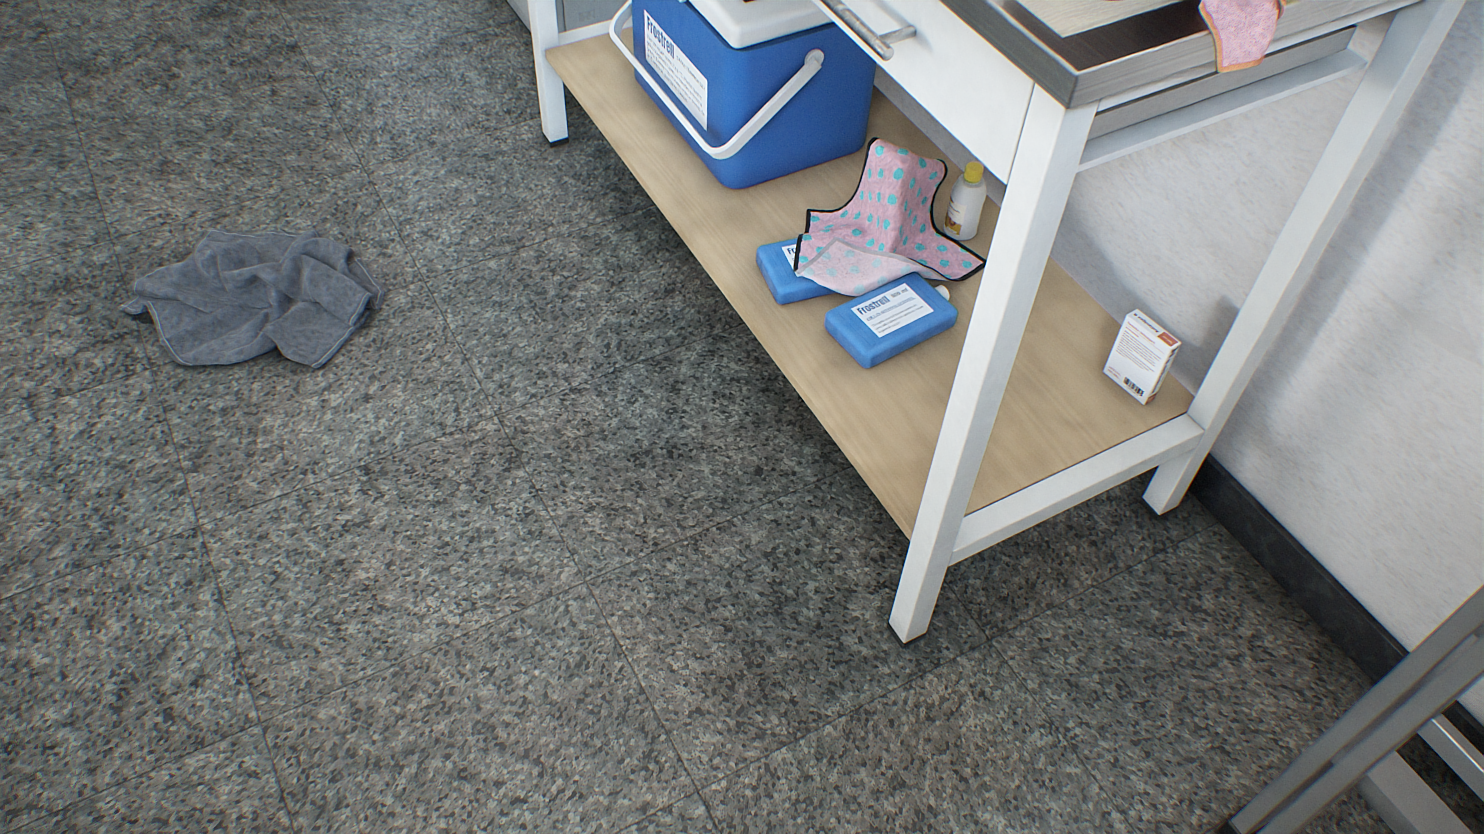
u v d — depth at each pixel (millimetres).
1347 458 1373
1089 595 1516
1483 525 1242
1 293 1793
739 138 1604
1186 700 1425
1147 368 1429
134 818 1288
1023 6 827
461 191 1984
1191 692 1433
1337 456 1386
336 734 1359
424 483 1592
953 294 1580
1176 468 1518
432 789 1321
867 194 1606
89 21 2268
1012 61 830
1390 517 1348
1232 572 1547
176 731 1354
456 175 2011
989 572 1533
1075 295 1588
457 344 1759
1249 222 1377
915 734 1384
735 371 1744
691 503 1587
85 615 1446
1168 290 1540
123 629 1435
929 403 1454
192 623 1444
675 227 1663
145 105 2105
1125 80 806
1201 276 1478
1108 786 1352
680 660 1435
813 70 1583
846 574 1523
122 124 2068
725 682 1419
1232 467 1552
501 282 1847
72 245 1866
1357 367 1314
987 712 1406
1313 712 1421
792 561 1533
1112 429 1438
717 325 1804
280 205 1945
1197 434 1440
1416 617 1367
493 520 1558
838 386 1467
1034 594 1514
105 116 2081
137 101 2112
